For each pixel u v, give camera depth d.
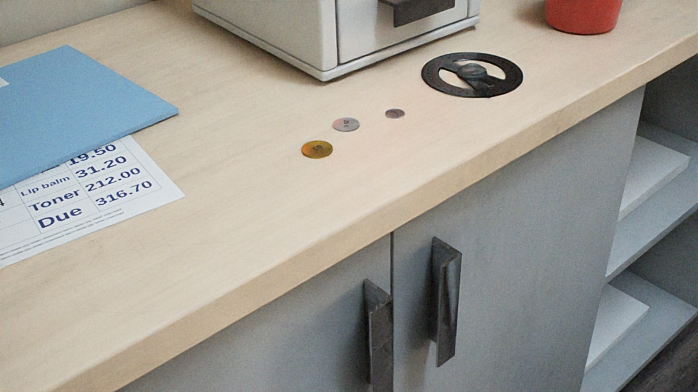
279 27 0.740
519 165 0.723
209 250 0.522
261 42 0.781
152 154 0.630
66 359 0.441
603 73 0.733
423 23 0.769
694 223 1.429
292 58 0.745
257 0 0.753
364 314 0.652
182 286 0.492
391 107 0.686
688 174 1.270
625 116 0.837
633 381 1.503
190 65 0.773
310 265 0.534
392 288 0.667
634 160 1.270
